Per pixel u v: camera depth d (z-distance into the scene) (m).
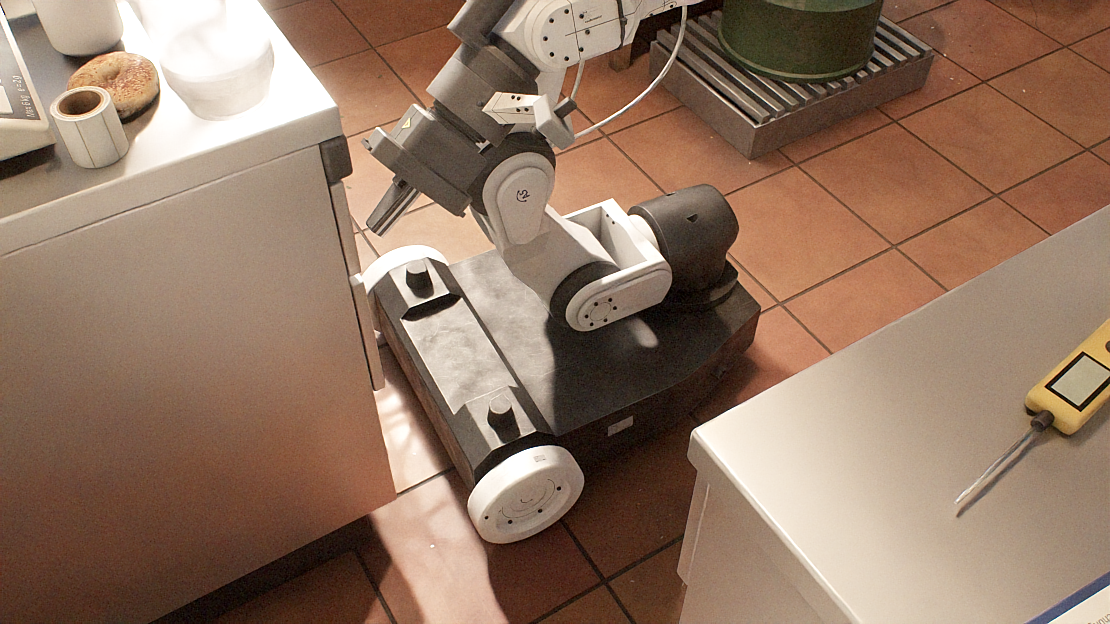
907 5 2.855
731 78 2.409
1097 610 0.647
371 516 1.716
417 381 1.747
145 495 1.260
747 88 2.369
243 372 1.210
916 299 2.066
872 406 0.766
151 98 1.021
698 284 1.801
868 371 0.789
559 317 1.675
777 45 2.324
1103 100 2.545
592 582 1.633
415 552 1.669
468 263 1.898
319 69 2.629
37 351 1.025
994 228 2.214
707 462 0.746
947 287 2.090
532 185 1.377
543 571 1.646
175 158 0.969
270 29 1.126
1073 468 0.727
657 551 1.674
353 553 1.668
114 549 1.296
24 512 1.164
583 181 2.320
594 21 0.901
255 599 1.611
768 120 2.306
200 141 0.987
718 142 2.421
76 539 1.244
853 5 2.233
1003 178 2.332
